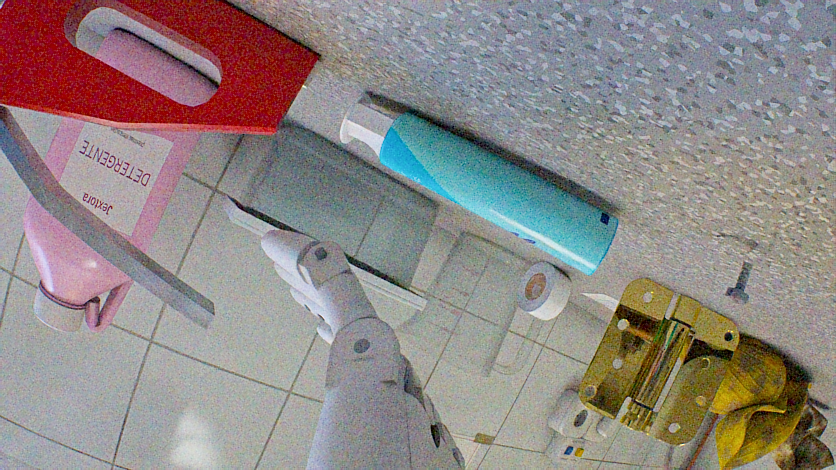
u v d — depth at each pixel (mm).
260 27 196
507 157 234
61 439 467
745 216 150
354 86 237
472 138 232
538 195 220
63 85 160
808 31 62
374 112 229
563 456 913
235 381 590
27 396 438
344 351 112
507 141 212
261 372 607
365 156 425
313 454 96
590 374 331
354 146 403
